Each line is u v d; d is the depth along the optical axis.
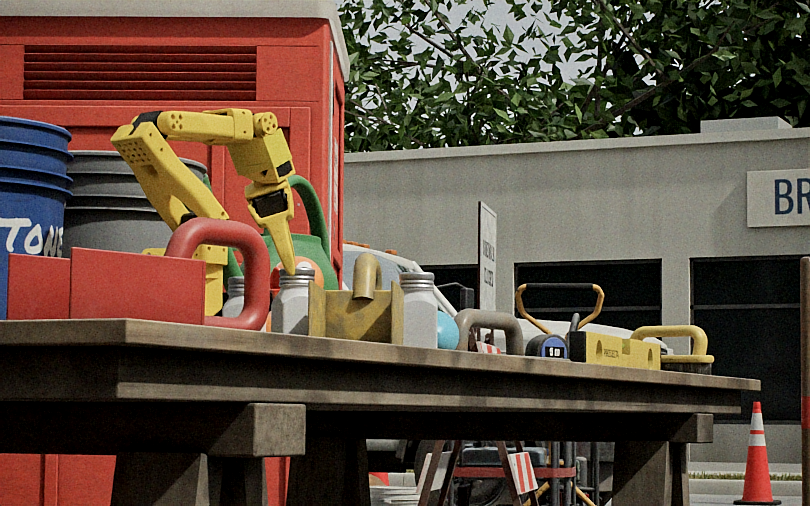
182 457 1.506
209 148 6.043
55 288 1.629
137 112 6.042
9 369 1.357
